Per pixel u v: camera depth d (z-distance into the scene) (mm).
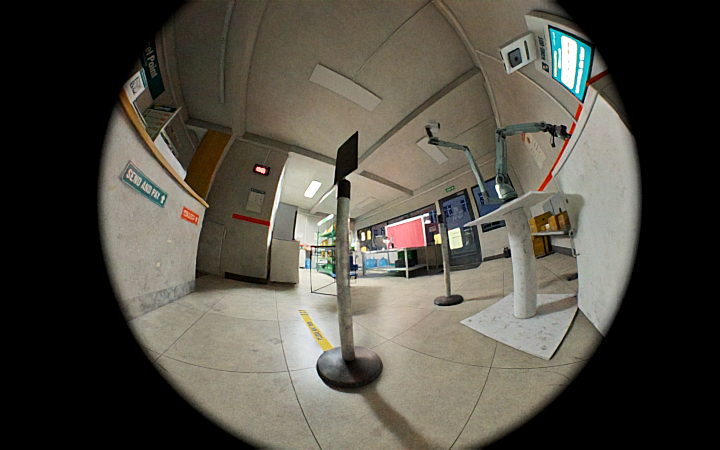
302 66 1241
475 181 3249
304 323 718
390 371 290
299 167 3514
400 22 750
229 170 1680
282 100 1686
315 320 805
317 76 1422
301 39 859
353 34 922
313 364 307
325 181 4300
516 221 507
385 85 1690
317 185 4416
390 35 938
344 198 653
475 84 1261
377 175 4140
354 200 5786
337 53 1160
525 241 434
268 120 1975
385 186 4333
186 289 315
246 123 1855
